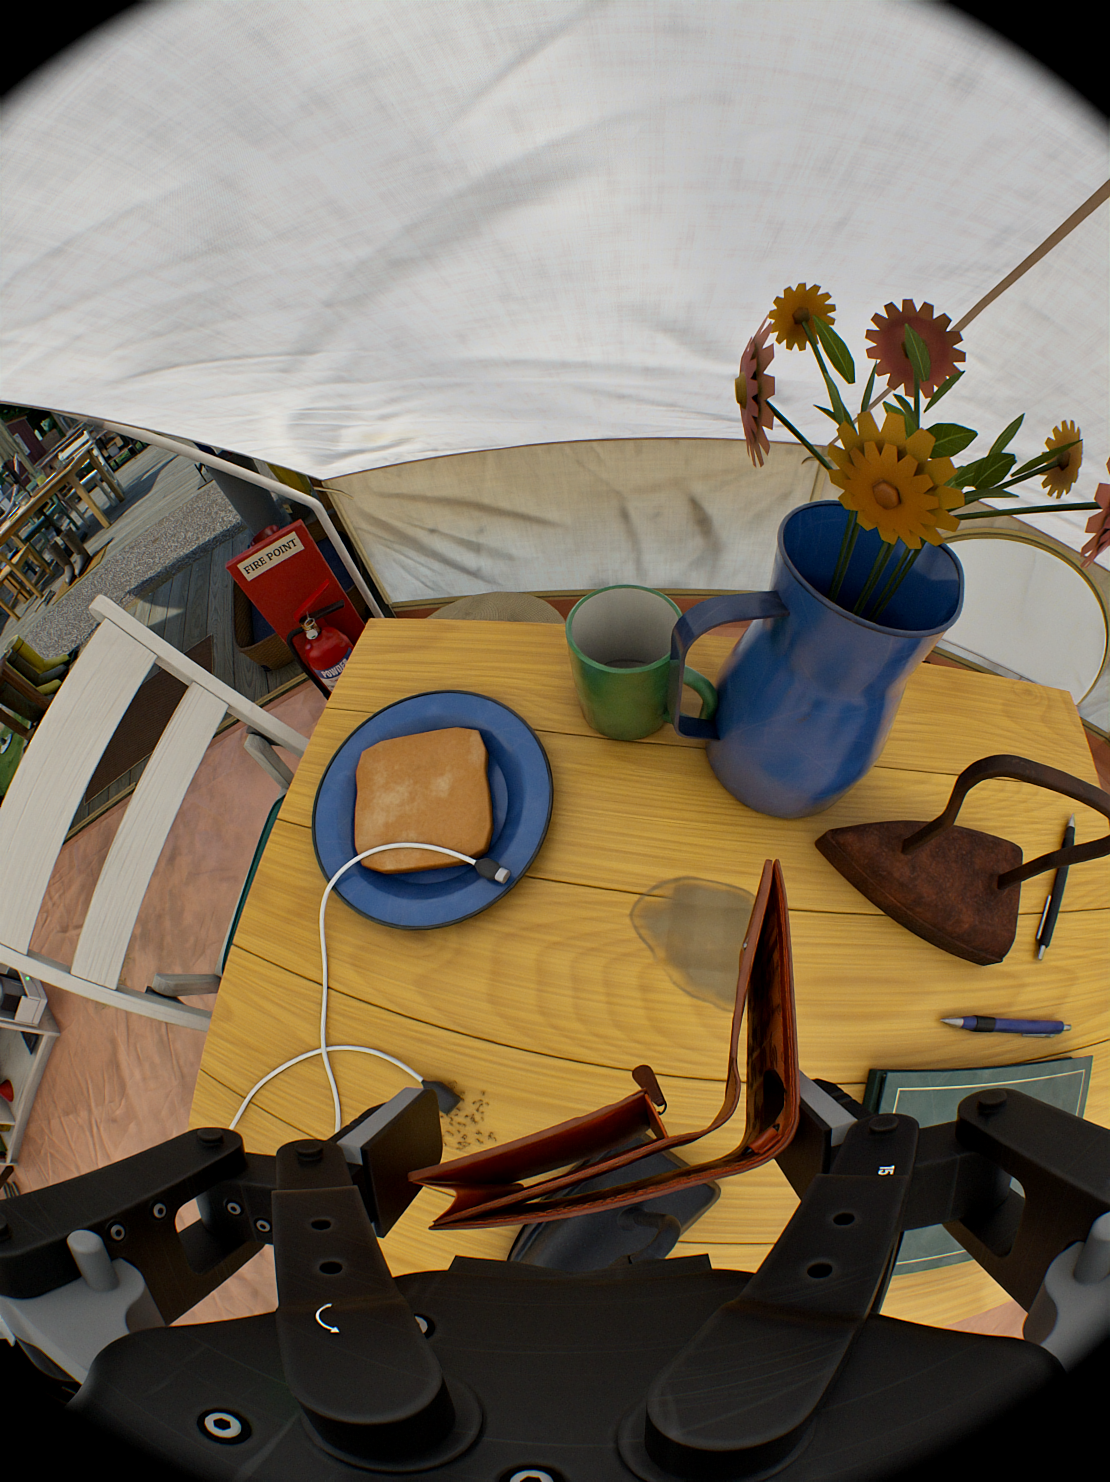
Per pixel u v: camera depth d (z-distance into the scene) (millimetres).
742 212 178
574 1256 166
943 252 154
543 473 979
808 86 59
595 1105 244
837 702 219
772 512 979
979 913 220
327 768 381
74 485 2571
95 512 2869
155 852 412
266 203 138
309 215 162
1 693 1442
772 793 291
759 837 318
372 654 469
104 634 381
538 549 1182
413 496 1049
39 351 169
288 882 352
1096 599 592
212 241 154
